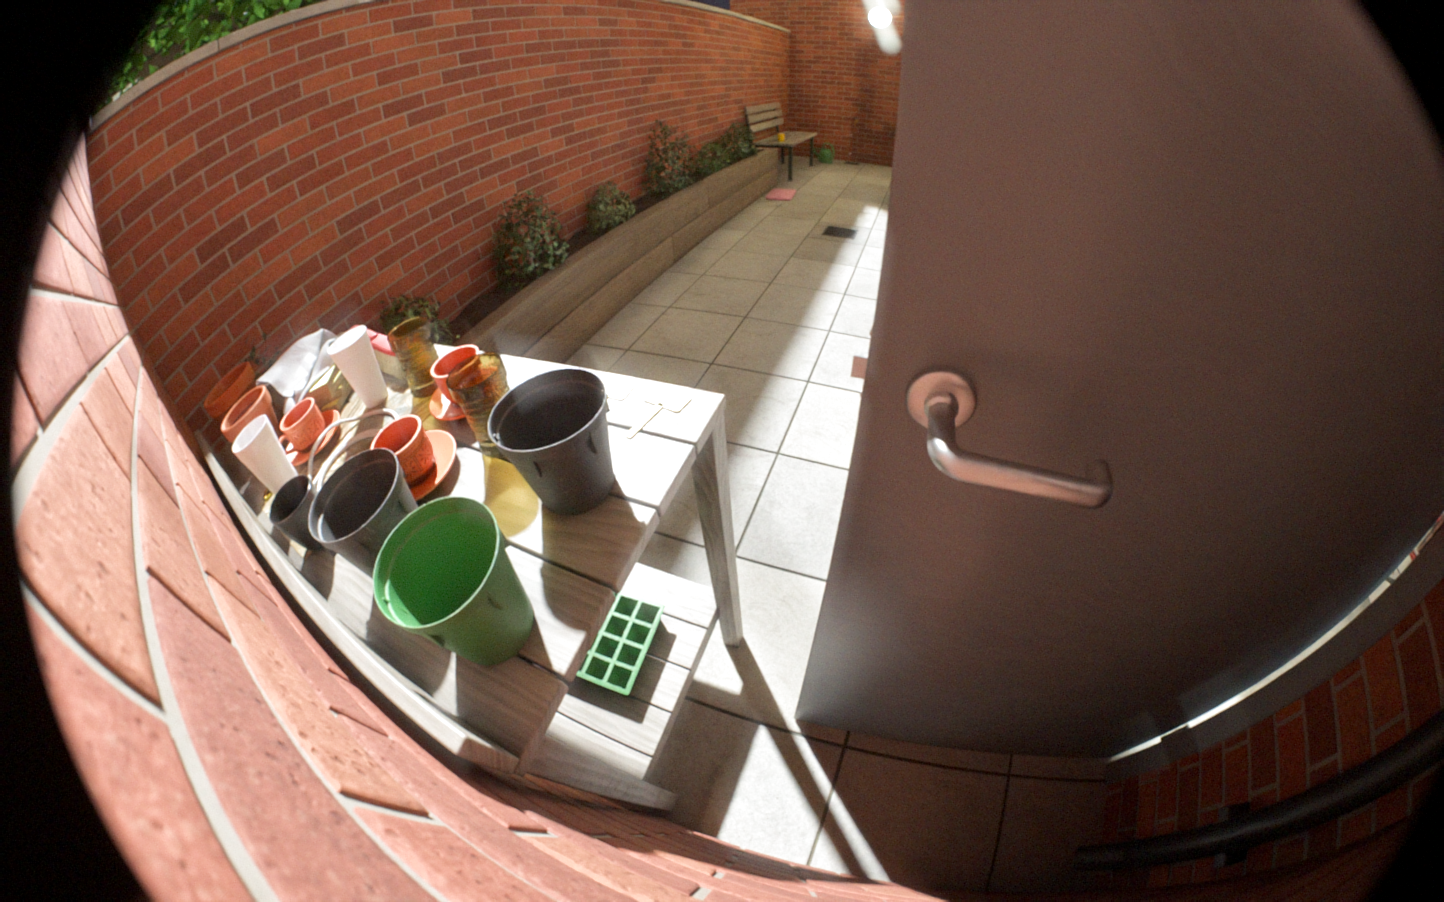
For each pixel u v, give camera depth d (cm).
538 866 15.3
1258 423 21.9
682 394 63.5
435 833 11.8
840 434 175.1
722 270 281.4
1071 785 83.4
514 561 44.9
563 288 194.8
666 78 273.8
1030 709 67.5
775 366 205.9
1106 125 15.6
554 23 159.8
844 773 94.1
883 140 537.0
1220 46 8.5
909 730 89.8
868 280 272.1
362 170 109.0
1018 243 22.4
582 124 217.8
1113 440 28.7
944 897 52.1
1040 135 17.6
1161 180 16.1
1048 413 29.3
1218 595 35.1
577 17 171.0
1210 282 18.2
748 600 128.3
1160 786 60.4
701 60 306.1
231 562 22.6
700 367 206.0
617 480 52.9
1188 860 36.0
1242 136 11.4
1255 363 19.5
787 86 515.1
